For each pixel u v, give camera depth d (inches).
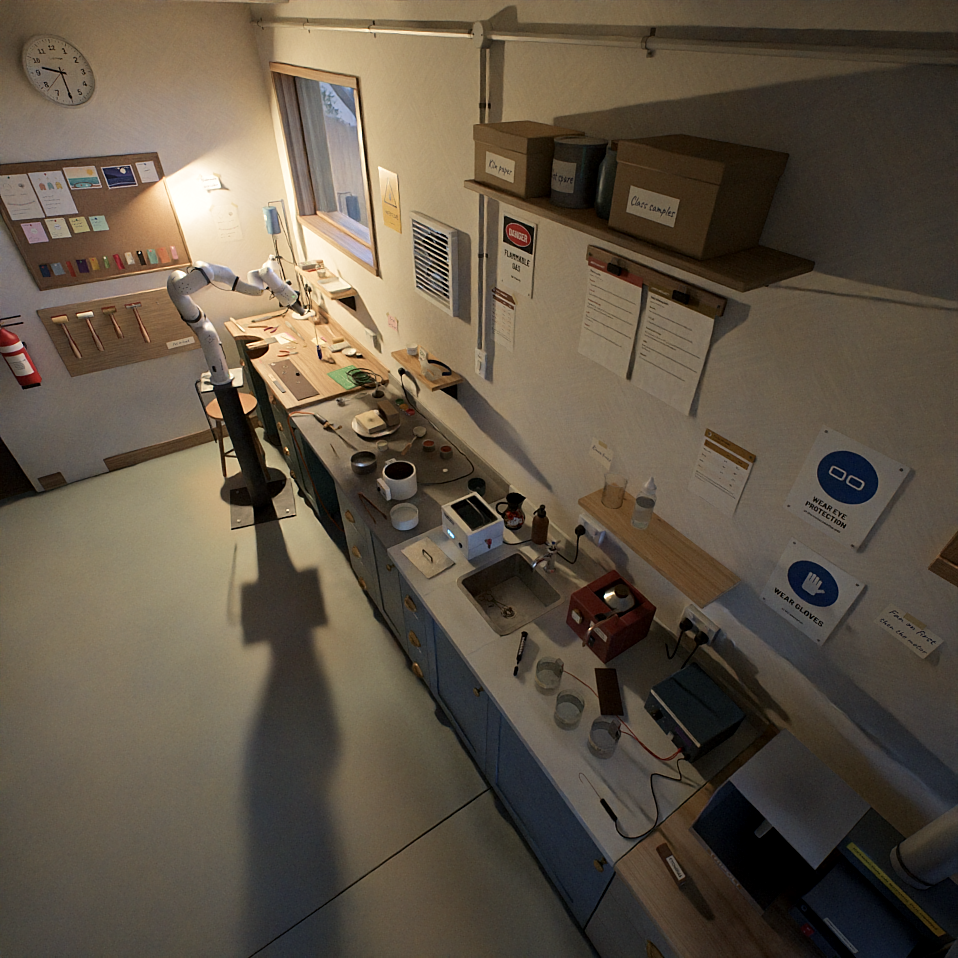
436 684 97.34
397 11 75.88
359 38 86.55
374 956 76.46
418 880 83.29
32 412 138.23
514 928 79.06
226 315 151.09
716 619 65.61
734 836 56.87
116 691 105.74
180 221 133.51
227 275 110.60
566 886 76.61
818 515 49.81
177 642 114.20
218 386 120.80
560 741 64.26
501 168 57.15
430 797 92.21
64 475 150.53
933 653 45.63
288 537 137.74
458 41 67.71
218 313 149.67
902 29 33.84
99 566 129.55
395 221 97.87
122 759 96.12
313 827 88.52
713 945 50.23
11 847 85.75
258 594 124.02
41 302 127.23
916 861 43.64
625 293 59.30
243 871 83.82
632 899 58.07
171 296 108.68
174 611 120.12
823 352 44.51
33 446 142.50
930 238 36.27
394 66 81.19
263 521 141.29
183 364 151.87
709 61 43.95
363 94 91.67
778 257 43.13
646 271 55.71
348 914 80.00
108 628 116.54
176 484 152.60
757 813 58.57
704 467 58.93
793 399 48.01
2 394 132.73
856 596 49.49
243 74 124.91
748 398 51.65
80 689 105.94
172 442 161.59
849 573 49.36
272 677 108.50
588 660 72.49
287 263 152.48
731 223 41.50
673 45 44.94
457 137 74.61
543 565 85.04
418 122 81.11
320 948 77.03
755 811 58.71
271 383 124.37
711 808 57.39
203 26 116.90
